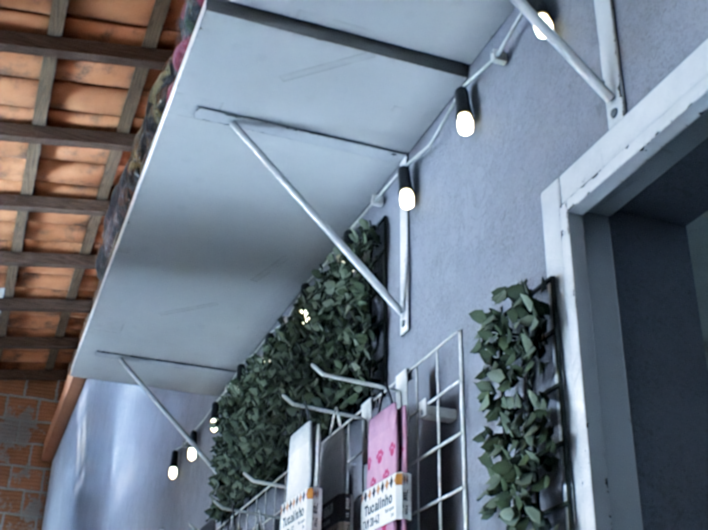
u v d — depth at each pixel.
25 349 6.442
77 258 5.232
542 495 0.825
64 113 4.177
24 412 6.759
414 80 1.134
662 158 0.795
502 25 1.067
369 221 1.295
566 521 0.771
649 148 0.762
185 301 1.674
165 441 2.606
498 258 0.978
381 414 1.034
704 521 0.821
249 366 1.738
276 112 1.194
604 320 0.831
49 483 6.560
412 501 1.068
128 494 3.069
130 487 3.055
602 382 0.803
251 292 1.638
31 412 6.775
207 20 1.051
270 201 1.378
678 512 0.815
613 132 0.807
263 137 1.241
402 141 1.243
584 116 0.870
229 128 1.225
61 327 6.119
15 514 6.469
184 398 2.457
